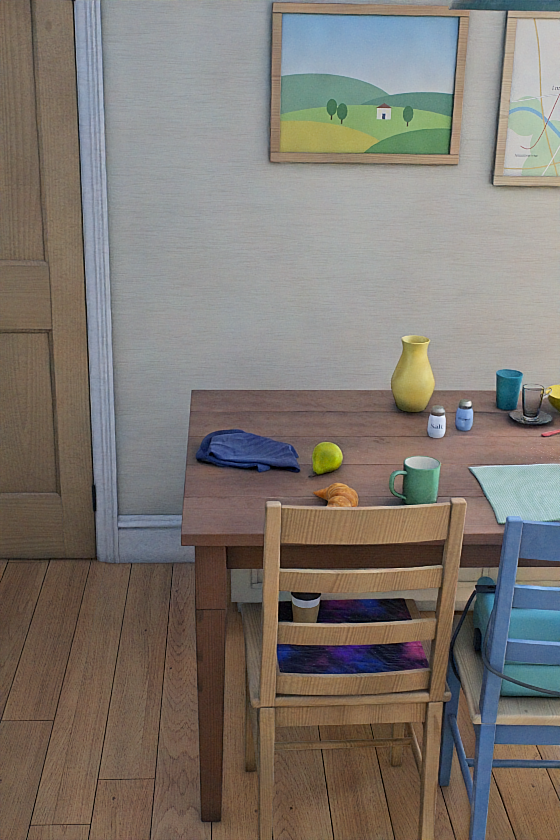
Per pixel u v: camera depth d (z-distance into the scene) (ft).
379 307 11.326
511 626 7.112
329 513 6.636
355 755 9.089
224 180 10.802
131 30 10.280
